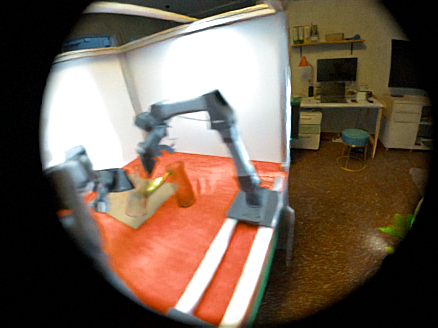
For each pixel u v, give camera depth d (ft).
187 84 3.286
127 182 1.796
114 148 3.594
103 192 1.507
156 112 1.983
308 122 7.538
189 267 1.646
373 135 8.394
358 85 7.409
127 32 9.518
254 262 1.566
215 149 3.702
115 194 2.855
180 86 3.366
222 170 3.234
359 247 3.727
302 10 7.391
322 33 7.499
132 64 3.606
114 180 1.606
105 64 3.270
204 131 3.610
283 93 2.590
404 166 6.088
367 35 6.806
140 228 2.161
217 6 10.933
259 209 2.098
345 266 3.393
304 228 4.546
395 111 6.450
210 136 3.605
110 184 1.568
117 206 2.567
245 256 1.710
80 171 1.002
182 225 2.169
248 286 1.351
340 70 7.416
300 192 5.846
